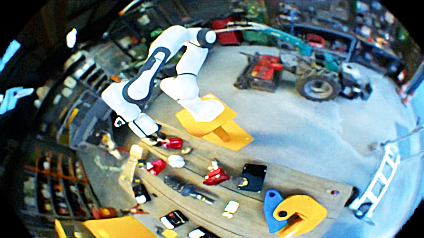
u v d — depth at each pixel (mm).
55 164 1500
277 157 1149
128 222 661
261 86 1511
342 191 276
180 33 343
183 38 368
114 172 1728
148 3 1667
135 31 1358
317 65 1154
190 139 641
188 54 497
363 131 851
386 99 745
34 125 1377
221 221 385
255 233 311
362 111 944
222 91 1837
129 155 1795
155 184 565
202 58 527
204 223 395
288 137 1210
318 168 932
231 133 1435
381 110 772
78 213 818
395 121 562
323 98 1120
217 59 2414
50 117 2016
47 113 1863
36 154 872
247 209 389
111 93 336
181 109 1909
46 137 1882
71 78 2333
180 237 554
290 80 1564
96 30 1985
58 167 1365
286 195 372
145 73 322
